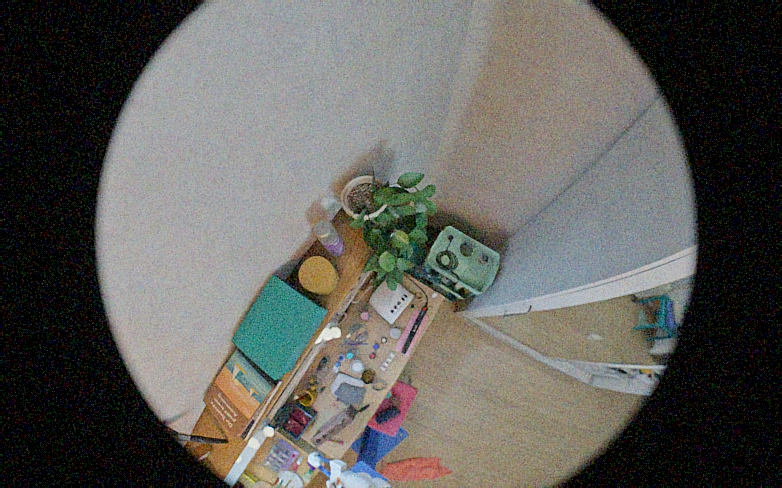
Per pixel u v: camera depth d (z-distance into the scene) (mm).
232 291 351
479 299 1454
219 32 133
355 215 469
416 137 825
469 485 1299
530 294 825
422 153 1020
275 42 194
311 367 1120
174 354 253
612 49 394
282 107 265
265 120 253
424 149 1013
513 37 578
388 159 704
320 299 493
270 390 375
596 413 1478
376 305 1188
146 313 189
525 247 1153
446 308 1979
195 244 241
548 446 1402
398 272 614
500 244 1706
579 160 806
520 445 1442
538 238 1036
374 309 1225
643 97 428
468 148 1159
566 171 895
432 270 1663
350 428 992
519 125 870
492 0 500
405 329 1217
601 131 641
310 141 355
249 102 217
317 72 279
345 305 991
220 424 354
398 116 595
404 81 509
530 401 1618
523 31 540
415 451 1470
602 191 624
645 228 363
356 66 339
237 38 153
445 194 1635
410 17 361
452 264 1402
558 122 742
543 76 634
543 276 797
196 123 172
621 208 486
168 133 148
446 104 933
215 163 220
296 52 227
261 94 225
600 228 562
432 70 607
